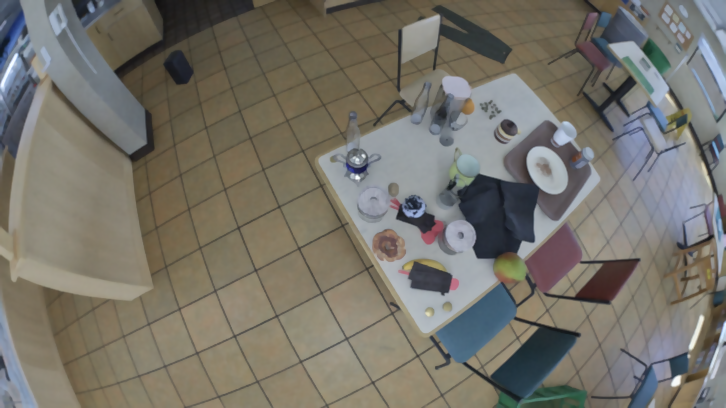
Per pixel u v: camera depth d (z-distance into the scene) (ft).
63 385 2.585
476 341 3.468
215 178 5.699
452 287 2.723
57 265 2.141
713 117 5.811
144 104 6.432
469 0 9.110
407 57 4.534
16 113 3.068
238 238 5.262
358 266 5.223
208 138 6.065
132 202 5.190
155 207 5.356
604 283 2.963
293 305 4.880
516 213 3.113
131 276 4.124
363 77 6.954
